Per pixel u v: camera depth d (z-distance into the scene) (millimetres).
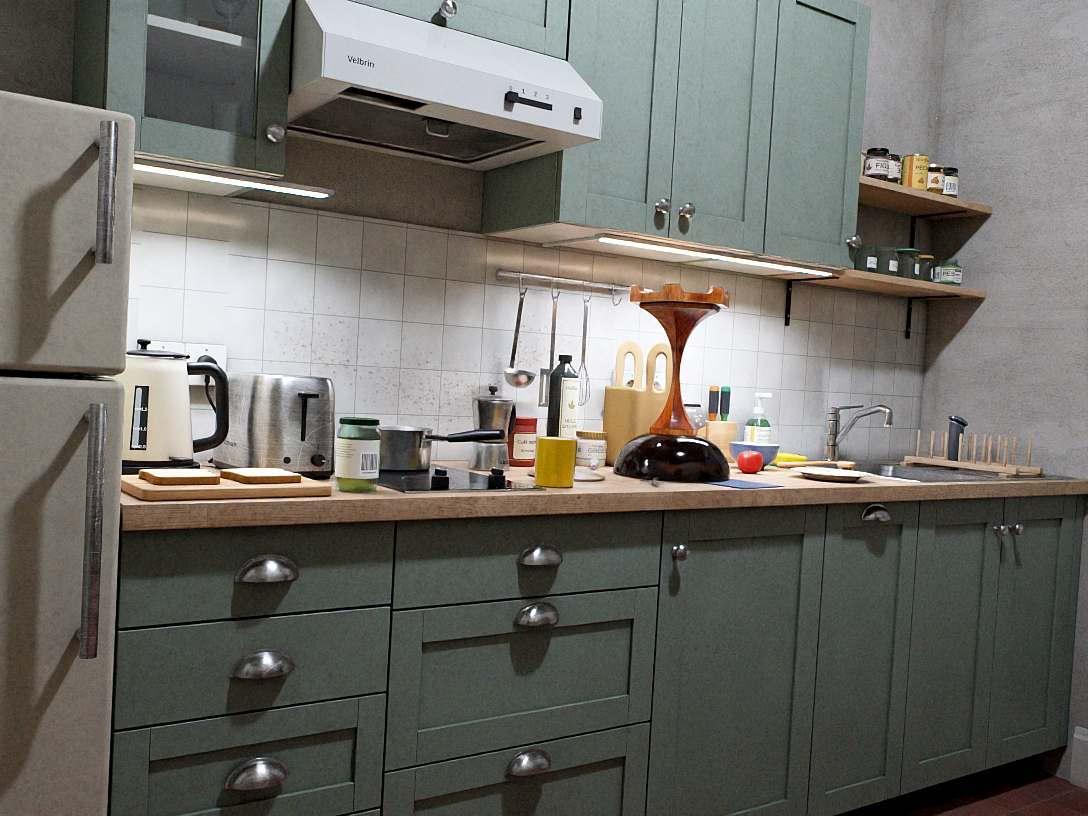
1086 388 2959
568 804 1946
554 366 2551
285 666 1575
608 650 1979
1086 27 2988
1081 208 2985
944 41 3378
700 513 2085
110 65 1629
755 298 2939
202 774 1541
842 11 2600
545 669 1895
